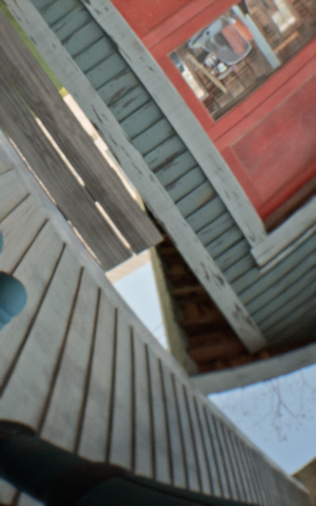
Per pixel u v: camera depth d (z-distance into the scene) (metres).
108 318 1.152
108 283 1.356
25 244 1.040
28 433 0.068
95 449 0.507
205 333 1.813
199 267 1.516
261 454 1.105
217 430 1.051
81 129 1.521
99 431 0.577
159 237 1.456
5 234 0.961
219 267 1.529
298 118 1.625
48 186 1.529
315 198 1.448
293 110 1.631
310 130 1.612
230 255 1.522
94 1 1.637
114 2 1.766
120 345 1.047
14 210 1.119
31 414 0.492
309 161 1.604
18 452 0.057
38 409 0.519
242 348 1.487
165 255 3.042
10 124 1.562
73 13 1.671
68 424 0.534
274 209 1.609
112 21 1.623
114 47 1.646
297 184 1.597
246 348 1.483
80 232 1.502
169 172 1.585
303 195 1.518
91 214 1.499
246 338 1.451
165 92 1.578
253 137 1.656
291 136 1.627
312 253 1.452
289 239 1.456
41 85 1.552
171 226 1.546
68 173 1.520
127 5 1.757
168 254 3.039
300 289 1.454
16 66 1.570
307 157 1.607
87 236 1.497
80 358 0.796
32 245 1.055
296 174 1.608
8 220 1.034
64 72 1.641
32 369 0.609
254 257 1.479
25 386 0.547
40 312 0.809
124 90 1.632
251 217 1.496
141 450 0.597
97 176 1.504
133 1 1.765
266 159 1.641
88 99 1.622
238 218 1.505
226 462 0.807
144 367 1.072
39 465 0.051
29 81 1.559
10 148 1.440
